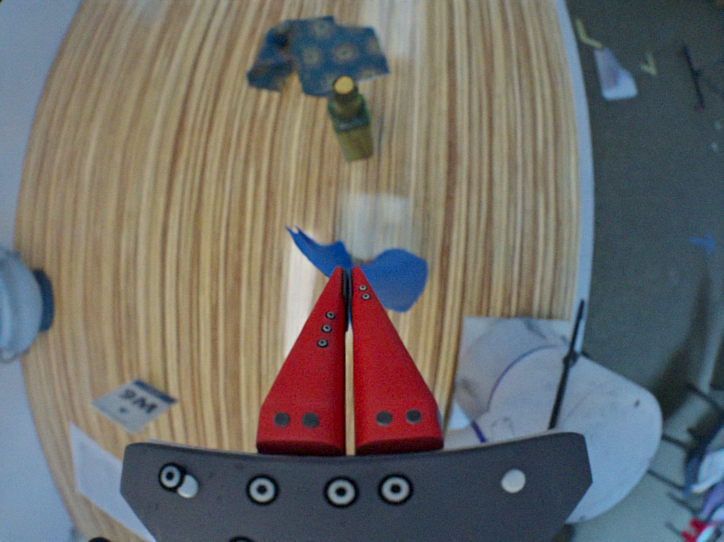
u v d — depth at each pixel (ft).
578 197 1.630
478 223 1.658
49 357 1.802
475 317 1.654
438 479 0.217
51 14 1.353
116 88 1.681
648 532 4.473
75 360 1.787
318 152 1.666
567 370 0.958
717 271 4.143
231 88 1.661
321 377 0.316
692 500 4.396
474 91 1.621
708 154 4.022
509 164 1.637
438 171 1.652
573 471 0.211
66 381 1.803
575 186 1.627
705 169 4.050
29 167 1.736
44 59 1.562
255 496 0.205
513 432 0.928
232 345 1.731
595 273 4.268
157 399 1.651
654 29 3.904
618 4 3.925
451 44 1.609
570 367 1.014
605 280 4.266
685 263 4.181
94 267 1.743
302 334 0.364
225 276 1.713
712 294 4.172
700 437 4.174
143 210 1.712
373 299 0.407
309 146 1.666
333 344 0.354
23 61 1.311
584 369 0.963
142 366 1.761
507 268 1.664
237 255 1.705
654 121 4.073
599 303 4.286
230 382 1.742
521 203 1.645
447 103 1.631
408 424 0.272
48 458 1.879
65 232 1.743
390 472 0.224
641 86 4.043
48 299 1.721
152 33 1.653
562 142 1.617
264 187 1.684
